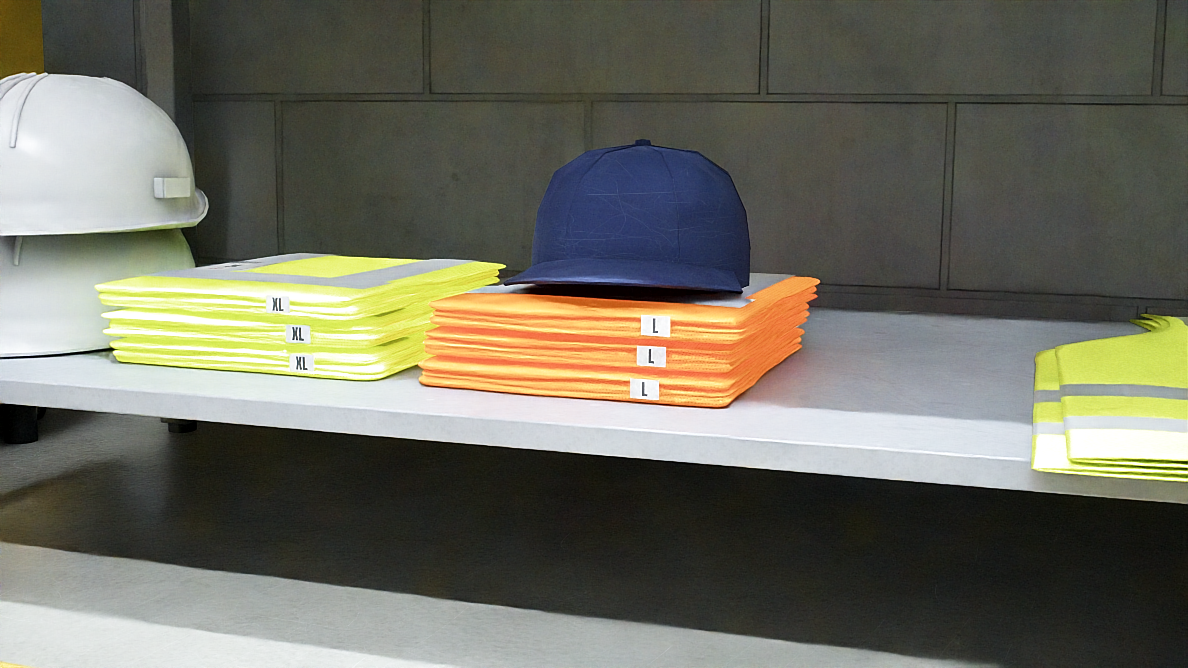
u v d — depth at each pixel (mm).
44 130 1156
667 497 1449
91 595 1131
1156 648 1033
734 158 1545
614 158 1048
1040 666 998
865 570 1214
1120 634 1062
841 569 1216
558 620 1086
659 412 934
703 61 1540
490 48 1616
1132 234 1426
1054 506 1424
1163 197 1411
